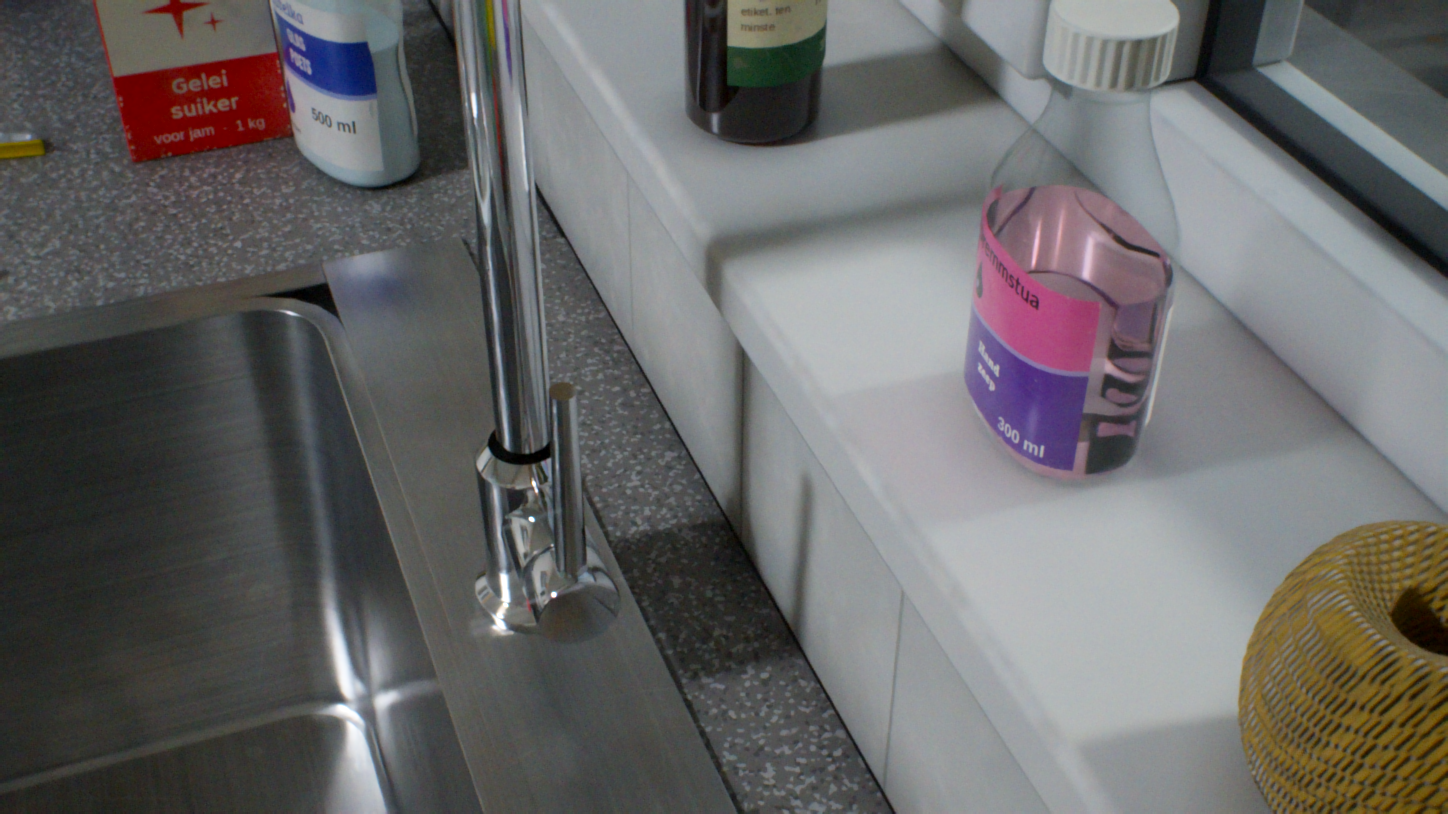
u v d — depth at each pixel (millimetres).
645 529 765
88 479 917
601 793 644
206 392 913
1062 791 465
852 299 630
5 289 913
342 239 953
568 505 615
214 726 1044
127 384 894
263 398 927
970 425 572
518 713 675
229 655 1019
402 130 981
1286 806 422
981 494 544
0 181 1001
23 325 882
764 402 681
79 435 900
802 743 668
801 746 667
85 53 1130
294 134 1046
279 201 984
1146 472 553
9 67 1114
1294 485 548
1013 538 528
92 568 950
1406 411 541
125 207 978
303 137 1003
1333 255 563
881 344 608
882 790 671
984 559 520
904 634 590
